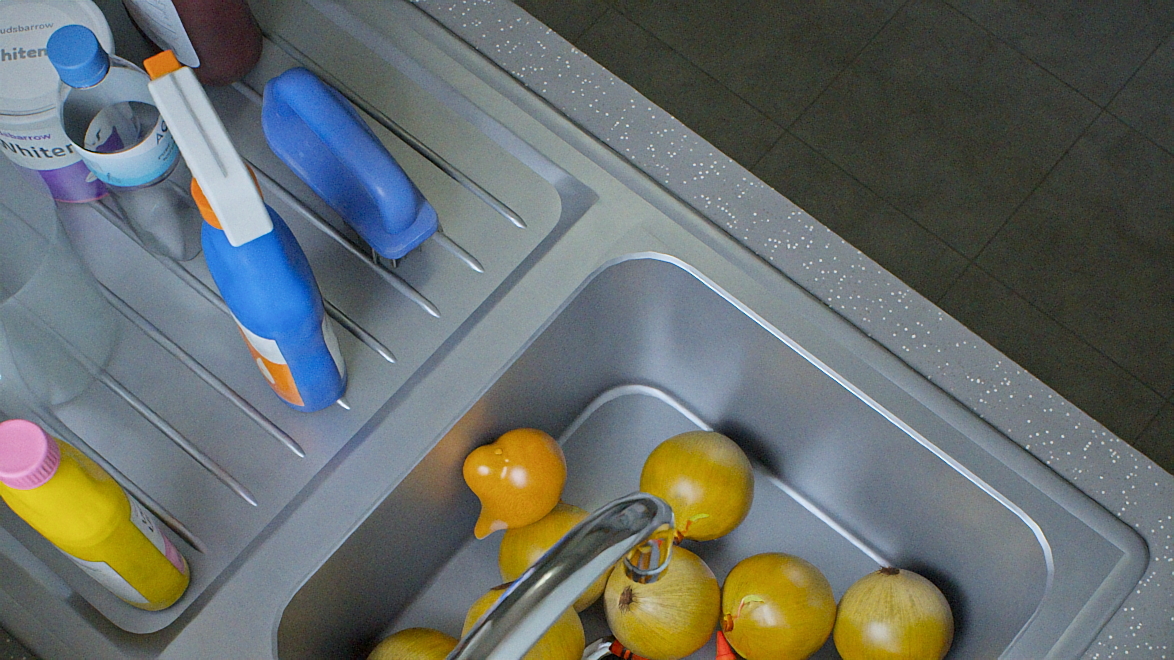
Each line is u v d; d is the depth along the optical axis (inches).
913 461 37.43
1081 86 81.20
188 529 35.61
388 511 36.59
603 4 82.26
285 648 35.55
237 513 35.79
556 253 37.69
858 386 36.76
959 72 81.34
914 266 77.83
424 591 42.44
